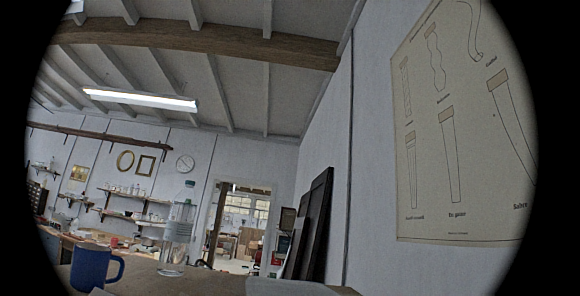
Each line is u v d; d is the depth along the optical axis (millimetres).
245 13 1642
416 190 601
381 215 777
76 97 3365
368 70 1109
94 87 2480
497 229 336
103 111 3581
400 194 677
